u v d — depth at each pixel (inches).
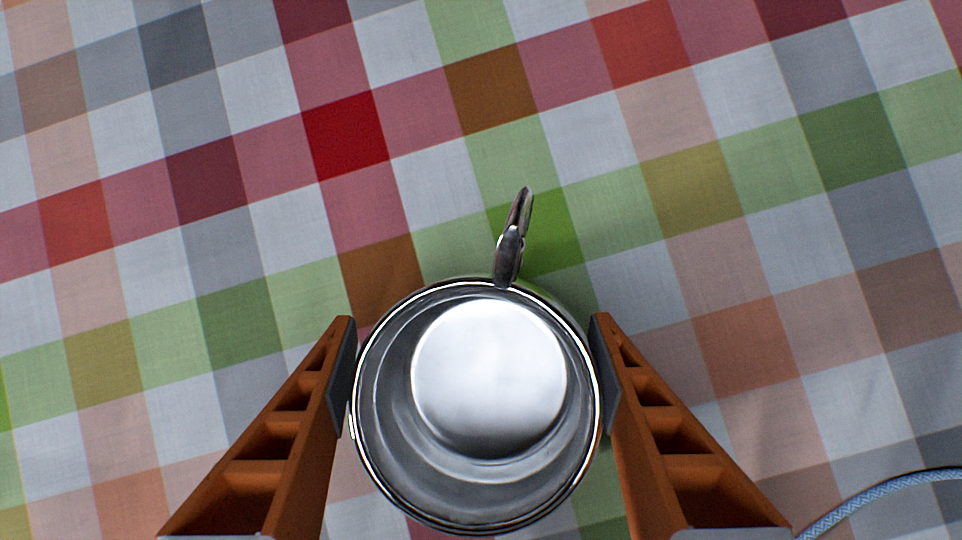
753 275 7.16
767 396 7.00
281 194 7.92
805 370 6.99
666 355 7.18
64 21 8.56
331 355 5.05
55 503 7.83
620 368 4.87
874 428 6.84
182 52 8.29
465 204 7.63
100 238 8.14
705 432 4.18
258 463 3.94
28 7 8.65
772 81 7.37
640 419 4.31
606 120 7.54
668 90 7.50
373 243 7.71
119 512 7.72
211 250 7.95
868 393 6.88
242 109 8.10
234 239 7.93
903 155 7.11
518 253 4.65
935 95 7.14
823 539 6.78
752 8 7.49
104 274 8.08
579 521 7.09
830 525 6.66
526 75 7.72
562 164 7.55
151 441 7.77
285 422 4.33
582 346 5.11
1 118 8.51
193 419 7.74
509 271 4.77
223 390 7.73
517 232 4.56
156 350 7.89
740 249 7.21
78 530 7.76
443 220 7.64
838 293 7.03
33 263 8.22
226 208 7.98
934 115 7.11
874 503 6.76
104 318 8.02
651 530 3.90
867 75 7.25
